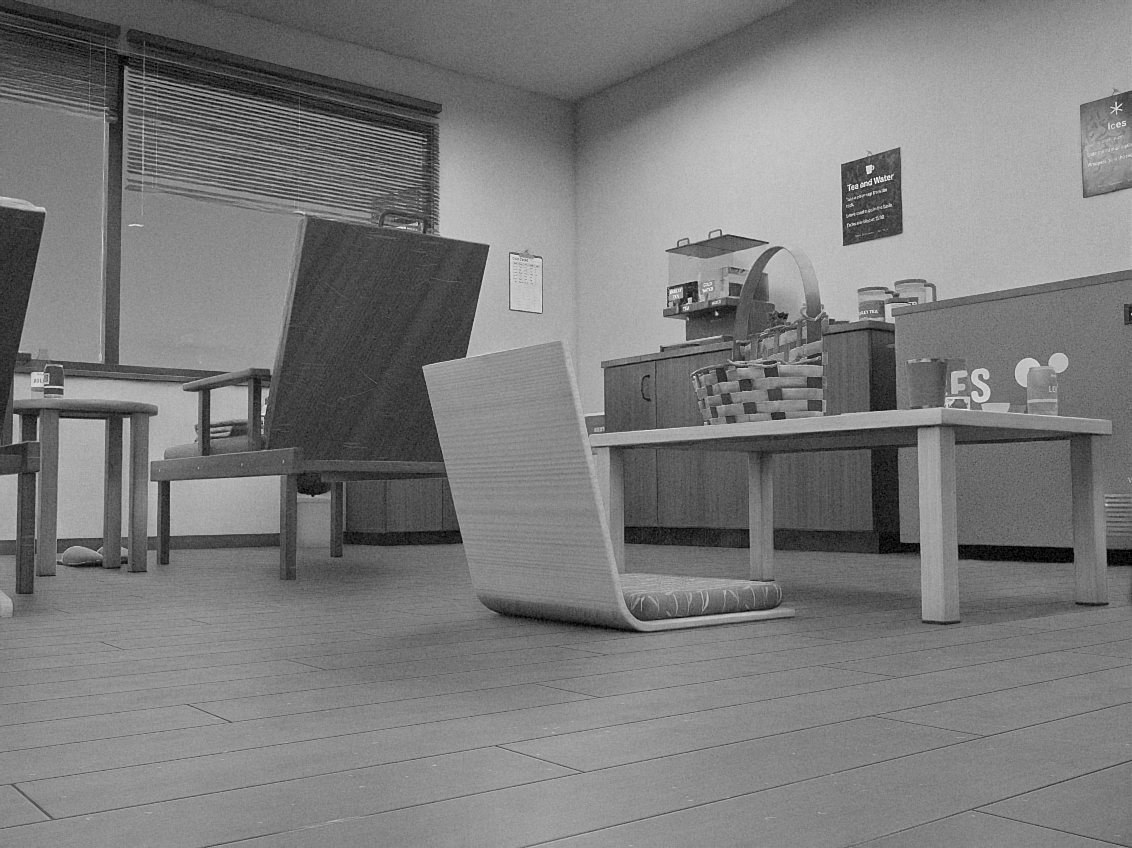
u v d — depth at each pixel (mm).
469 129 5954
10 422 2766
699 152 5596
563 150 6338
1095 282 3347
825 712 1084
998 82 4319
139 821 730
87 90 4718
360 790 804
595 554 1721
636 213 5956
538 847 670
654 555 4101
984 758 890
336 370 3190
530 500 1820
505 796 786
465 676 1321
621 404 5182
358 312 3169
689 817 731
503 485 1869
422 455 3456
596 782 823
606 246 6143
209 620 1962
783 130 5167
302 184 5304
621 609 1710
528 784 818
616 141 6105
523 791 799
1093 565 2121
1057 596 2318
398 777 841
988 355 3616
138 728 1030
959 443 2372
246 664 1430
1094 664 1381
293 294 3047
